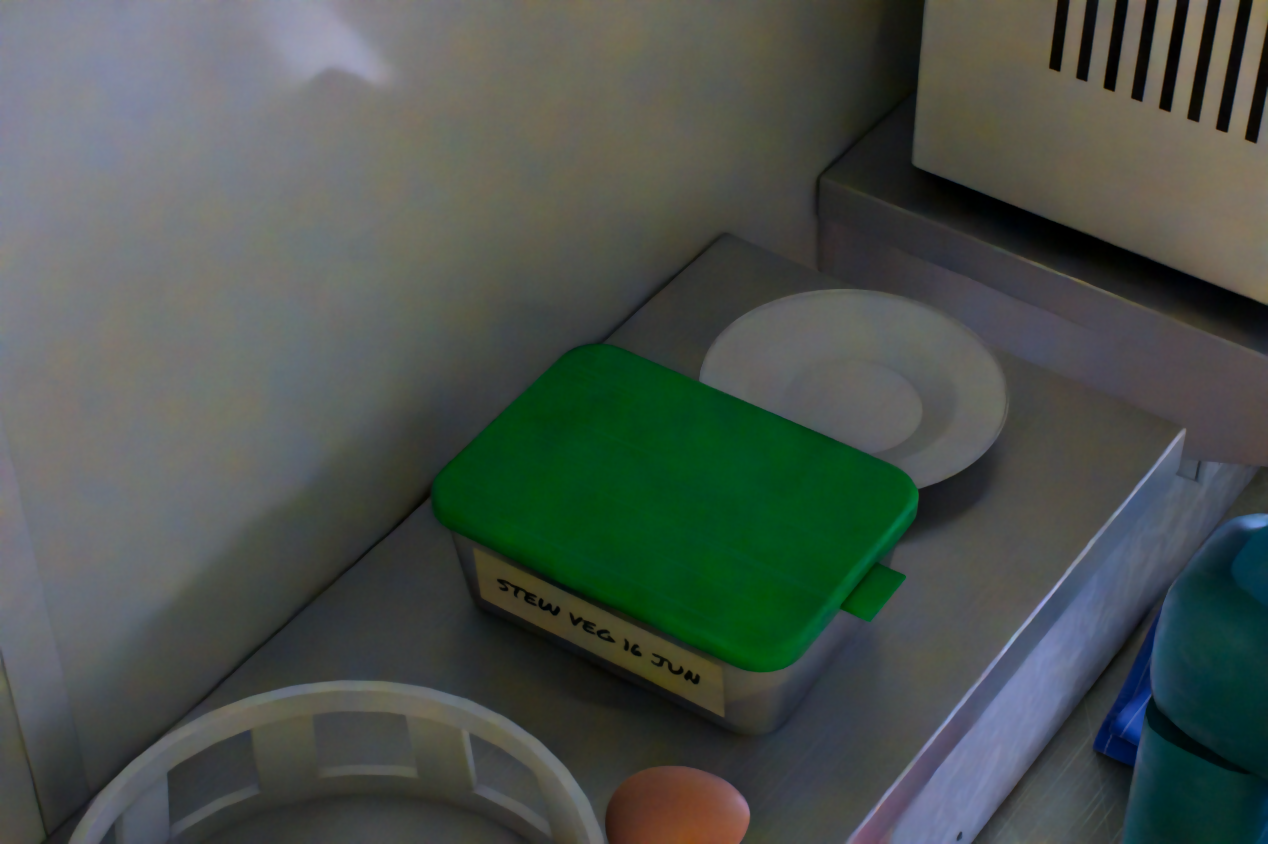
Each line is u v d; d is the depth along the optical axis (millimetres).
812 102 1303
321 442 1038
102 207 863
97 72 834
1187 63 1182
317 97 942
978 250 1301
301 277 979
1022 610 1072
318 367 1014
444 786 986
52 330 867
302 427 1022
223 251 930
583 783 1001
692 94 1189
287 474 1026
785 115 1282
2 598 899
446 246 1059
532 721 1025
